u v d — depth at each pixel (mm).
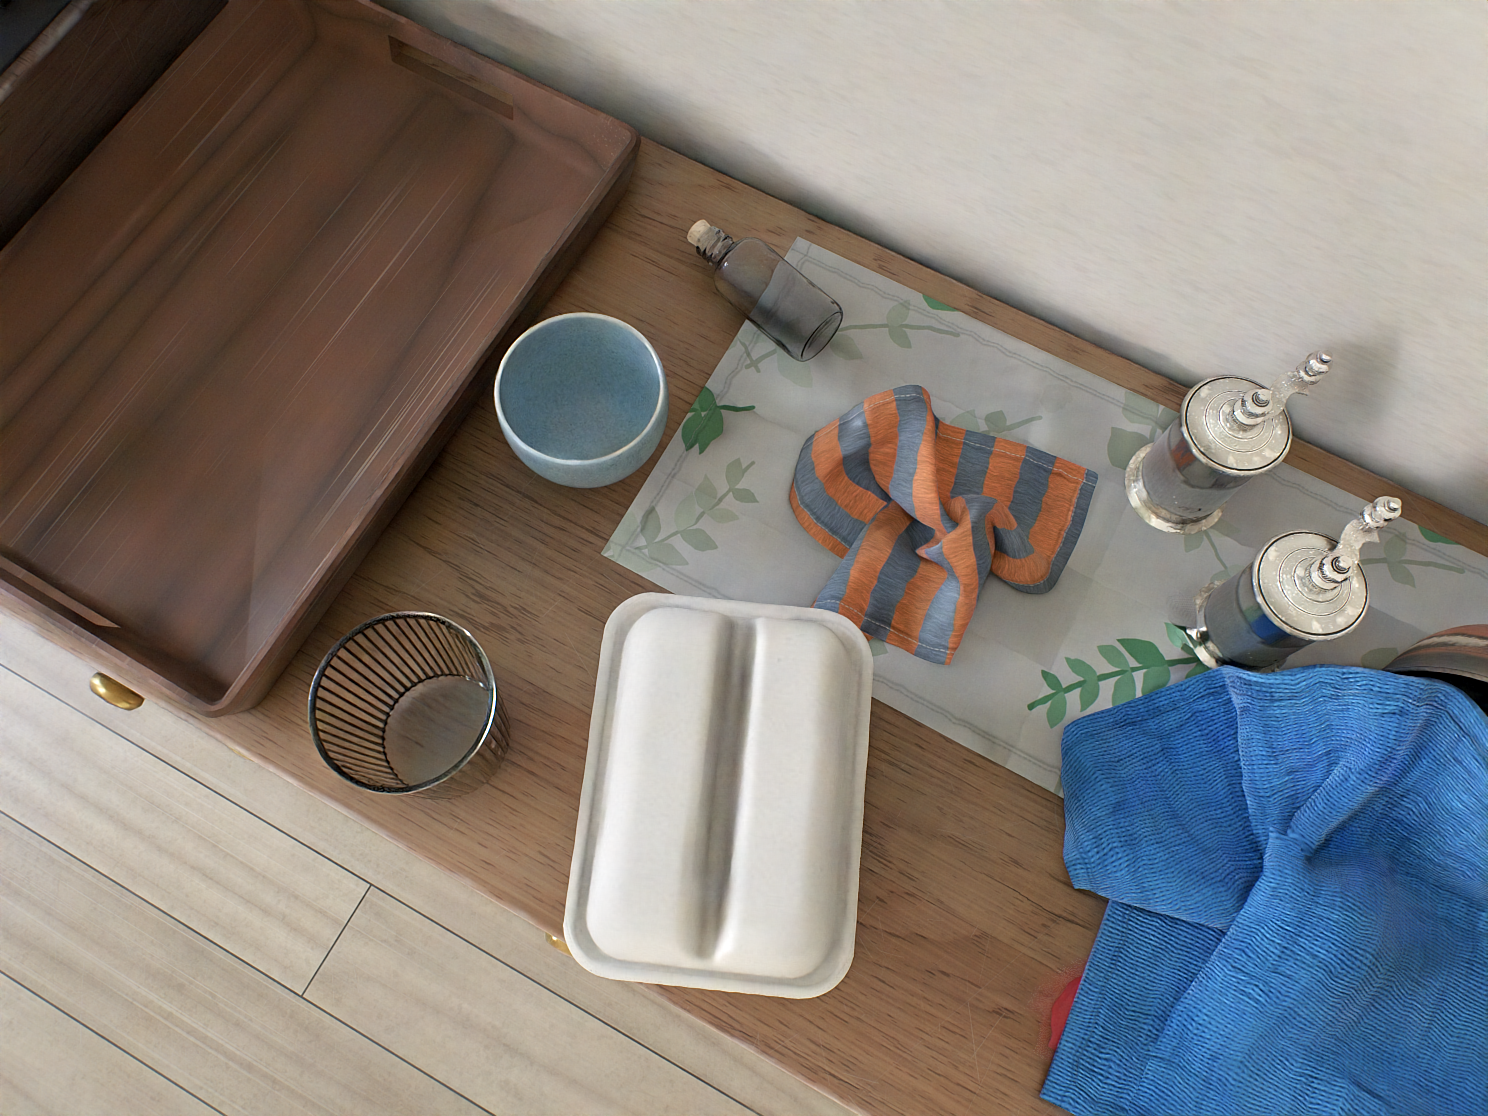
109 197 658
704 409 646
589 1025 1328
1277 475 638
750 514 626
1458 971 546
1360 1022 530
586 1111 1298
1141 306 642
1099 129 548
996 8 517
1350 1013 526
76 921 1357
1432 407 598
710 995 545
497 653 599
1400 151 478
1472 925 556
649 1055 1318
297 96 707
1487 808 521
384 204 682
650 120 719
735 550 619
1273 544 537
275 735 583
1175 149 536
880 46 571
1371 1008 529
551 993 1338
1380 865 550
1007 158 594
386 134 699
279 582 604
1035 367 658
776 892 479
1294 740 551
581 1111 1298
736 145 698
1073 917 560
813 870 484
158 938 1352
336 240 674
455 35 744
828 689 510
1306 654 604
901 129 615
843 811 532
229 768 1419
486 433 641
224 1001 1330
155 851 1385
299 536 612
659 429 582
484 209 682
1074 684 597
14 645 1466
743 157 705
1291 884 523
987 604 611
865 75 593
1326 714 545
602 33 669
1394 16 431
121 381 641
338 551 569
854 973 550
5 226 634
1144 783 568
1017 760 583
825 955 508
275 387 641
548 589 611
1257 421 543
